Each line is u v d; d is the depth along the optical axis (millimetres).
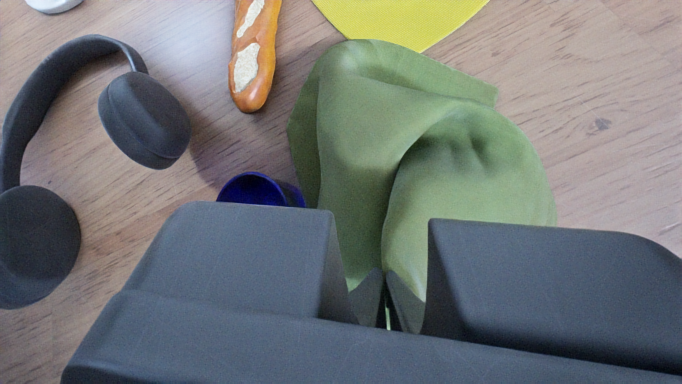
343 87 193
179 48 321
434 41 243
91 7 389
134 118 224
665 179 177
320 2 288
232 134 268
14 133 310
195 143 275
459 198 139
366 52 245
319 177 228
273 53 273
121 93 235
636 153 185
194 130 280
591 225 179
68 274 244
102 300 249
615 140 190
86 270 262
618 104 196
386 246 118
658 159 181
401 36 253
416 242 120
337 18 277
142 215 265
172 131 234
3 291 212
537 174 152
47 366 243
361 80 193
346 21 273
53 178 308
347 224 159
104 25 369
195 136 278
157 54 327
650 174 180
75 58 338
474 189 143
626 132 190
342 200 164
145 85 253
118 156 295
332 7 282
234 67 270
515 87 216
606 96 199
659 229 170
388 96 176
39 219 253
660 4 209
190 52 315
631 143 187
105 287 252
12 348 256
